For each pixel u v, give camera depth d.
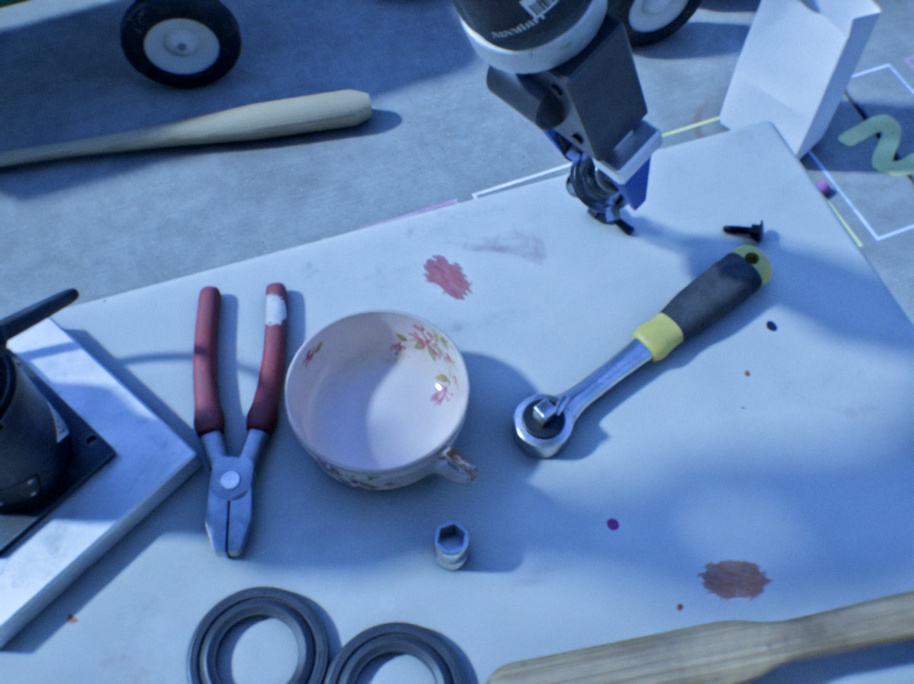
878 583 0.507
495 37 0.383
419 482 0.536
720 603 0.502
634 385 0.568
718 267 0.586
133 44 1.600
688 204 0.639
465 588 0.505
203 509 0.528
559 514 0.527
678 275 0.609
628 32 1.718
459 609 0.500
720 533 0.521
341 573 0.509
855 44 1.447
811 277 0.609
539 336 0.586
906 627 0.458
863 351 0.581
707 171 0.654
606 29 0.397
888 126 1.667
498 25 0.374
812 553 0.516
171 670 0.483
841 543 0.518
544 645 0.490
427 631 0.487
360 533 0.521
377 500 0.531
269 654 0.488
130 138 1.596
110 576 0.508
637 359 0.559
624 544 0.518
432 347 0.551
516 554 0.515
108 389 0.546
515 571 0.510
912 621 0.459
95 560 0.509
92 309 0.595
